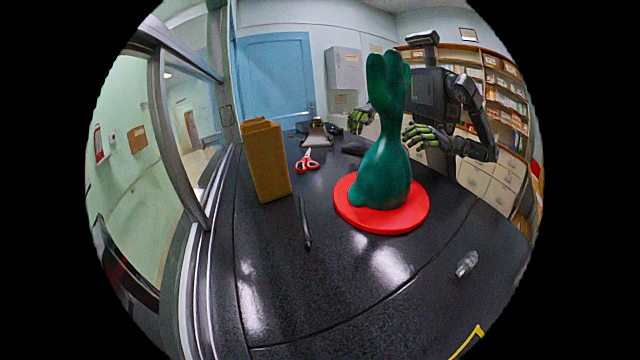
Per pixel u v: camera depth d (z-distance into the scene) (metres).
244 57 1.358
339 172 0.456
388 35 1.880
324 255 0.228
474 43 0.652
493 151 0.334
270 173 0.337
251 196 0.389
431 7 0.843
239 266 0.212
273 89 1.682
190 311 0.114
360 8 1.490
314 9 1.361
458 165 1.544
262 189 0.342
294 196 0.375
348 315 0.139
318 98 2.068
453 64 1.250
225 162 0.580
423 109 0.565
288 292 0.176
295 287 0.183
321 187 0.398
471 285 0.106
